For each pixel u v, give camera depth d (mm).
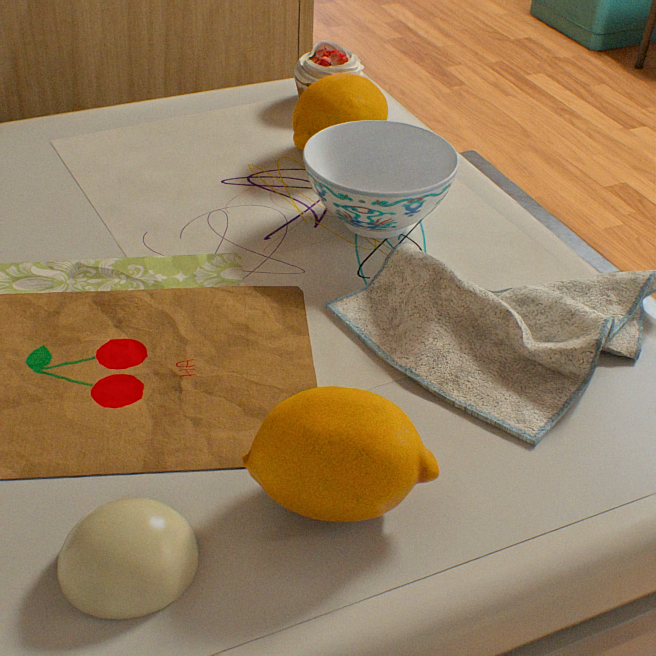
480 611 537
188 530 543
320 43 992
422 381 665
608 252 2420
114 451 608
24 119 961
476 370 672
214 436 622
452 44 3421
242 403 645
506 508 586
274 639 510
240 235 808
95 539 516
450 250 802
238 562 547
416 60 3300
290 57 1150
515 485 601
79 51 1041
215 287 745
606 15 3344
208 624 515
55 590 528
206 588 533
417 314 694
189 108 987
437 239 814
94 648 501
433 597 535
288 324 714
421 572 547
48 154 903
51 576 535
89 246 787
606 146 2863
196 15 1074
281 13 1114
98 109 979
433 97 3079
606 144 2873
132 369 668
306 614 522
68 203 837
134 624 513
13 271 753
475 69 3260
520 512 584
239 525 568
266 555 552
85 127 947
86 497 580
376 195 748
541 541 568
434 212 848
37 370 664
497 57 3346
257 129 957
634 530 579
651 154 2834
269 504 581
